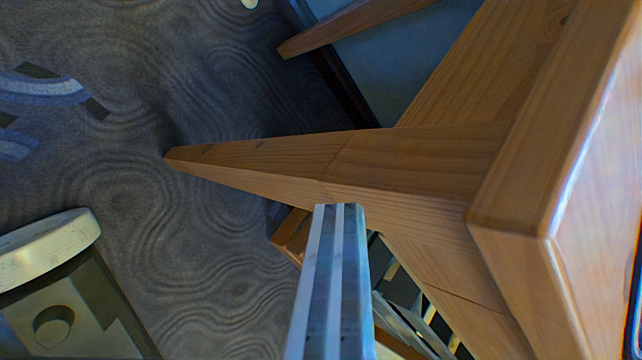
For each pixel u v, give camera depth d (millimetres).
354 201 220
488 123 169
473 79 235
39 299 441
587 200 99
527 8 261
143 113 685
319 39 731
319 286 66
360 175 203
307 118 940
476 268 205
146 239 709
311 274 70
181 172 741
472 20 304
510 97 198
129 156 676
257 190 377
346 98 969
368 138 230
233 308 850
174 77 715
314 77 942
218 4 759
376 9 581
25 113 573
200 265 787
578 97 108
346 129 1035
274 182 306
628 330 158
